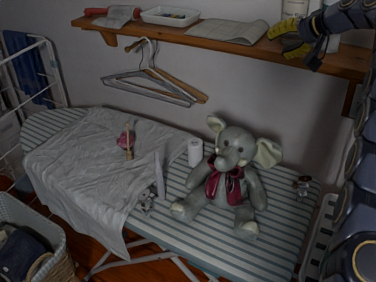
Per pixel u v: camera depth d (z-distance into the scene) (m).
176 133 1.029
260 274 0.631
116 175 0.885
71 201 0.840
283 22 0.588
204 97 1.073
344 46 0.771
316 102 0.932
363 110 0.331
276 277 0.623
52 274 0.937
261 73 0.979
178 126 1.305
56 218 1.846
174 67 1.149
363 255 0.237
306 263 0.656
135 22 0.976
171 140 1.004
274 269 0.638
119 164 0.922
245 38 0.770
